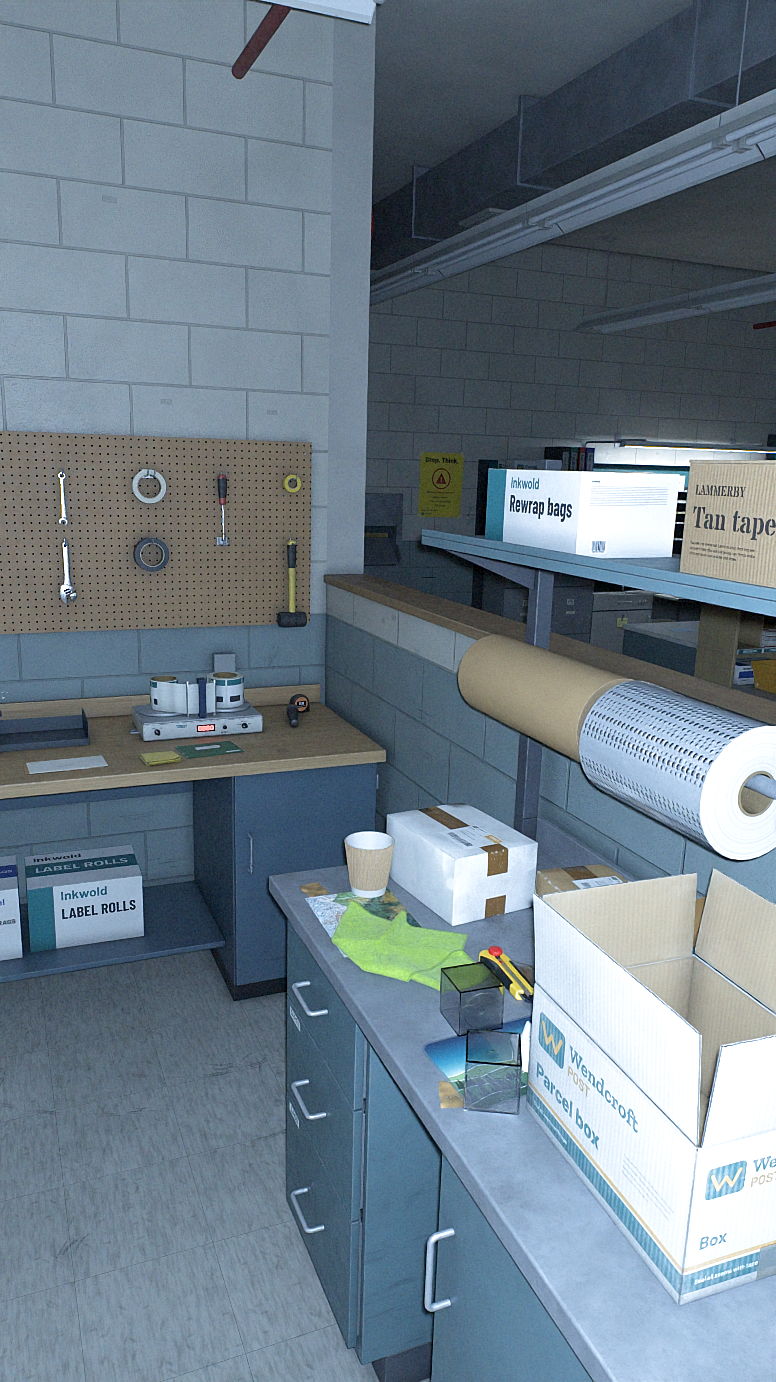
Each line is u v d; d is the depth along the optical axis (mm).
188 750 3037
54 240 3035
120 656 3409
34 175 2974
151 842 3610
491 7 3532
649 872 1918
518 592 7384
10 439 3096
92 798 3452
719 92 3323
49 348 3099
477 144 4770
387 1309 1825
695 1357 963
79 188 3029
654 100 3544
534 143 4298
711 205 6047
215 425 3352
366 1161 1730
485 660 1942
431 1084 1374
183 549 3386
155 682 3210
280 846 3071
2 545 3159
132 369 3208
